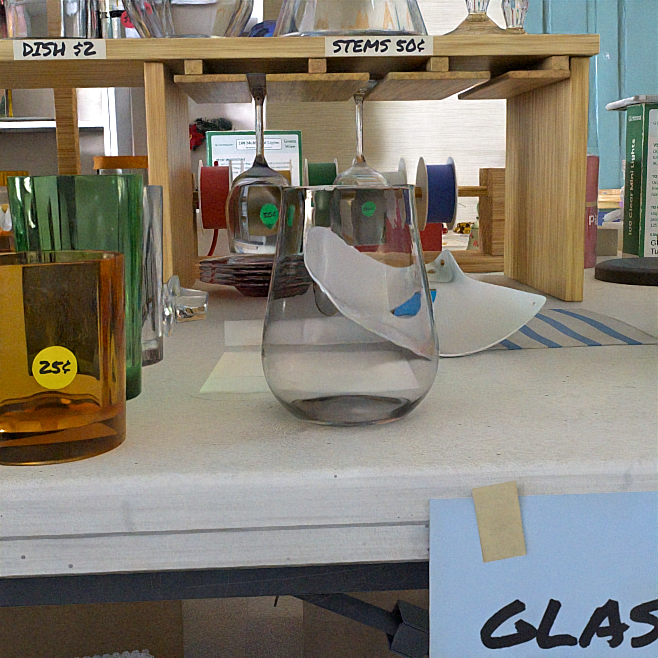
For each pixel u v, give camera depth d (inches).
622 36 142.71
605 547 16.06
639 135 46.94
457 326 26.91
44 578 17.66
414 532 16.02
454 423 18.54
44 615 60.16
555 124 35.84
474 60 34.58
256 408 20.02
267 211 36.63
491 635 16.16
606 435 17.51
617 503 15.95
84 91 144.37
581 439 17.27
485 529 15.86
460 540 15.88
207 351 26.68
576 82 33.95
